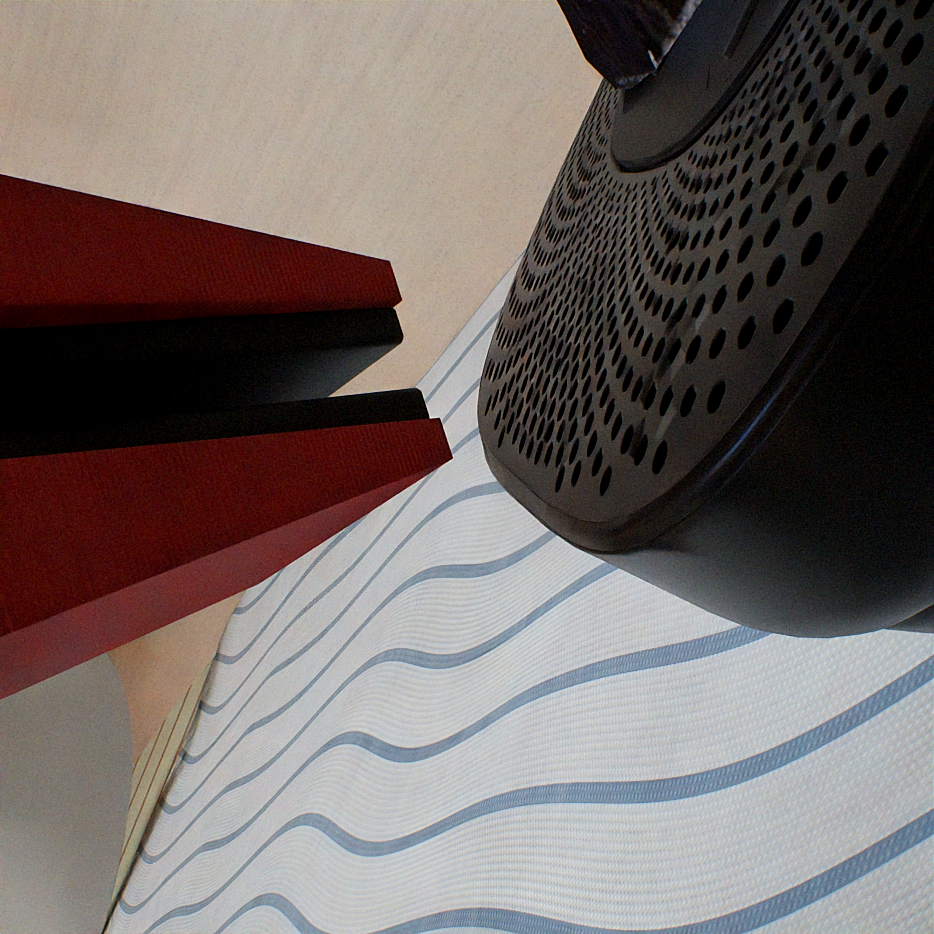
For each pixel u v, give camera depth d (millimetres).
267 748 526
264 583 660
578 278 181
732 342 129
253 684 610
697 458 128
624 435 145
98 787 689
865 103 124
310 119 565
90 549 77
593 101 224
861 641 191
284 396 100
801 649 204
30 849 676
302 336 94
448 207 575
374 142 562
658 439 136
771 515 126
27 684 96
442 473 453
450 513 422
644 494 136
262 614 646
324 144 573
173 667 1039
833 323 118
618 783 241
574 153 218
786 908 181
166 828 665
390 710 392
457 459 442
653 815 225
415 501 471
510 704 305
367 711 415
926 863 160
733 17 163
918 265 116
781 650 209
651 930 210
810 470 123
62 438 81
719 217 142
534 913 250
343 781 407
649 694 244
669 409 136
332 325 96
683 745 225
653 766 232
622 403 148
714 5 173
